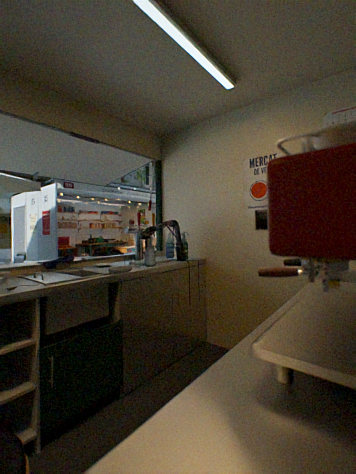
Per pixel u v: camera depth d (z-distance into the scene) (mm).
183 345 2352
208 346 2574
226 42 1592
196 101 2310
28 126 2030
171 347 2215
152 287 2048
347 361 451
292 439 374
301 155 457
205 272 2689
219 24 1452
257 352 516
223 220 2559
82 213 9318
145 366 1963
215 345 2594
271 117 2247
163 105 2372
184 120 2701
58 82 1982
